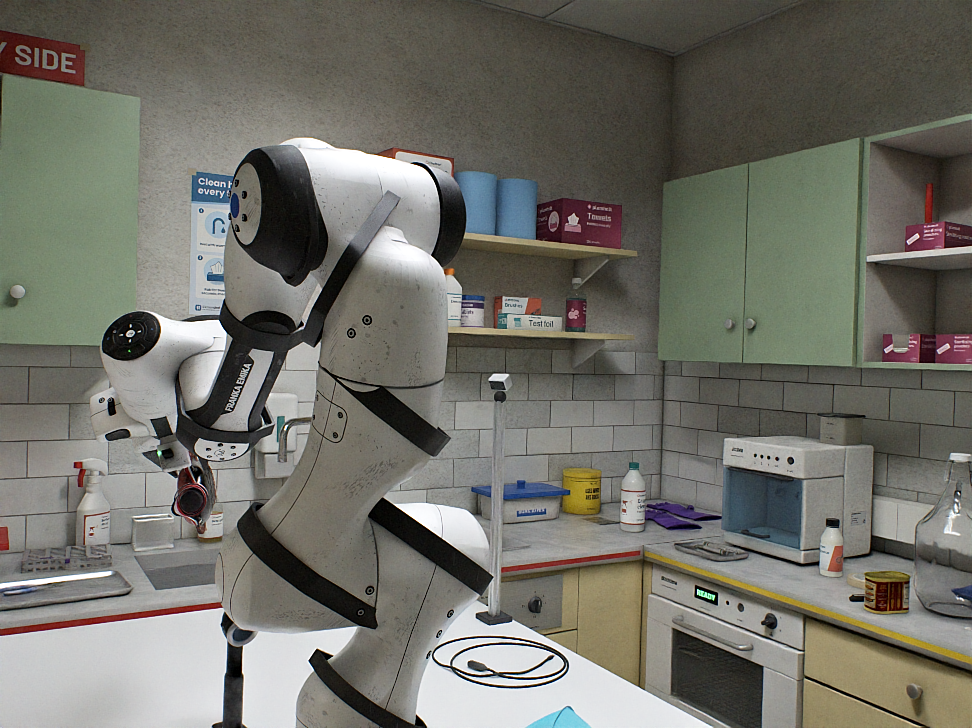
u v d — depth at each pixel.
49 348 2.303
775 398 2.934
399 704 0.762
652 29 3.156
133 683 1.449
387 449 0.709
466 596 0.795
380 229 0.728
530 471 3.108
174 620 1.784
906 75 2.542
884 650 1.893
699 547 2.524
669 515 2.978
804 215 2.429
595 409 3.252
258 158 0.698
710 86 3.241
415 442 0.718
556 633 2.439
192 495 1.231
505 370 3.043
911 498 2.495
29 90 1.967
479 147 2.975
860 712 1.942
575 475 3.040
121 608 1.832
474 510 2.992
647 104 3.356
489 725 1.324
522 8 2.997
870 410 2.616
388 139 2.800
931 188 2.328
